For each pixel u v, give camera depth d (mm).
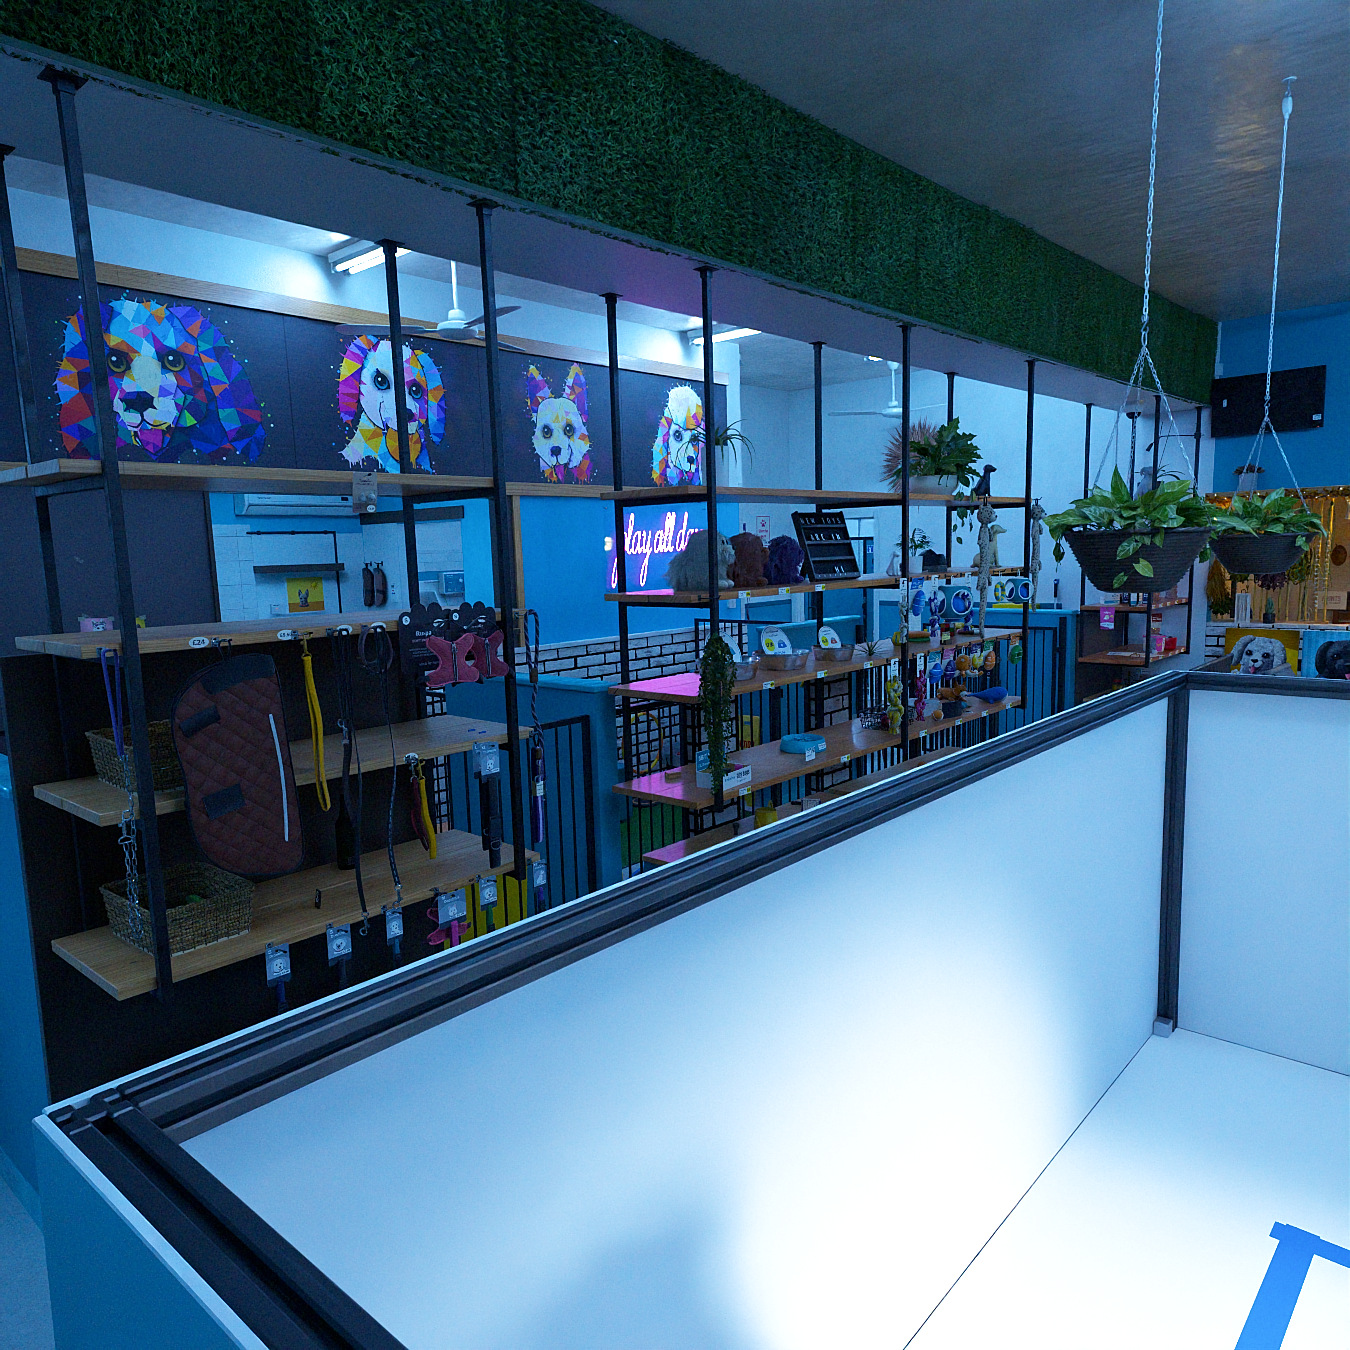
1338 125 3984
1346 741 1731
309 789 2996
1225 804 1868
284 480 2360
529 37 2716
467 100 2586
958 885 1250
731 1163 921
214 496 8108
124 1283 416
